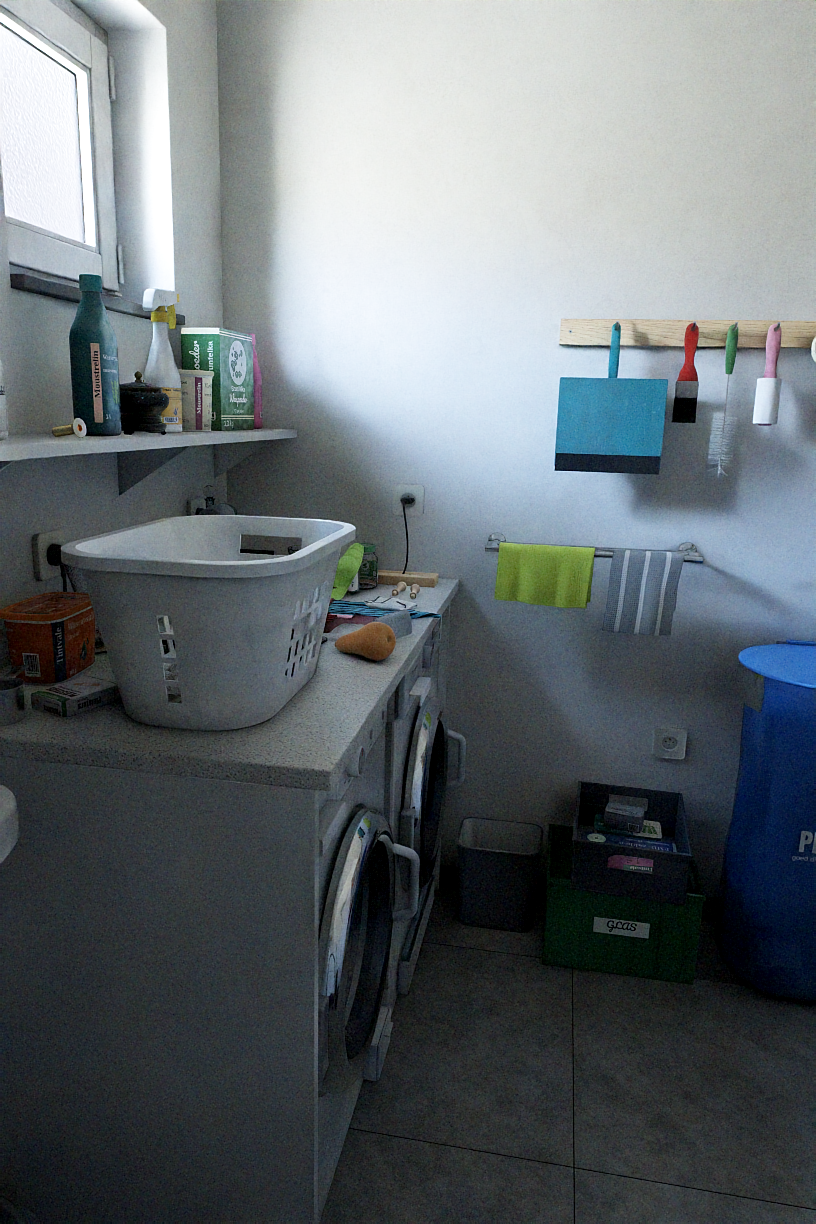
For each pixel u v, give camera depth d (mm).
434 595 2027
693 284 1986
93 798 1098
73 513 1586
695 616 2152
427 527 2225
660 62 1899
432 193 2044
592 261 2014
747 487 2062
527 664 2258
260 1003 1122
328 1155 1440
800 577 2086
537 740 2299
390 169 2049
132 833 1099
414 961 2014
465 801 2377
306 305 2156
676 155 1933
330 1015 1231
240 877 1084
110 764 1082
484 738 2325
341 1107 1509
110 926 1138
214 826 1075
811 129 1875
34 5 1549
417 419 2169
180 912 1113
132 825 1096
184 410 1766
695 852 2289
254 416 2117
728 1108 1686
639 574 2022
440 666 2280
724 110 1897
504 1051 1821
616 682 2225
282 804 1050
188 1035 1154
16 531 1424
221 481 2263
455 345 2112
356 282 2121
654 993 2017
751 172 1914
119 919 1133
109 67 1797
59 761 1095
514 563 2068
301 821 1051
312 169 2081
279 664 1167
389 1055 1801
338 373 2179
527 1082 1738
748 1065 1800
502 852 2179
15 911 1161
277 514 2291
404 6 1966
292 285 2151
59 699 1177
